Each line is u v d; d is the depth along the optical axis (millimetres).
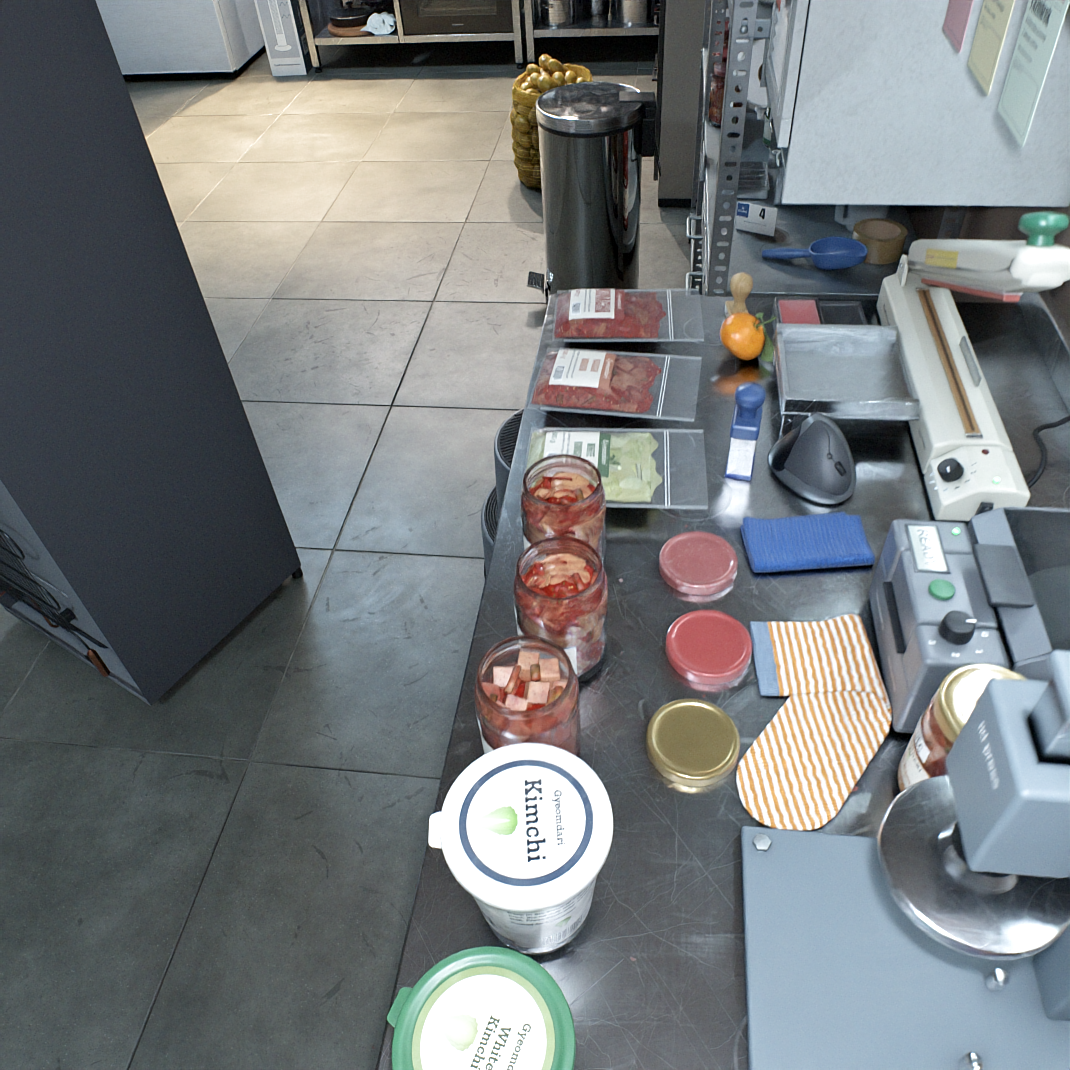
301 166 3931
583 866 559
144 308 1498
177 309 1556
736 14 1349
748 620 869
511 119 3485
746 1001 624
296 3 4673
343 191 3713
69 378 1424
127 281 1452
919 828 494
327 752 1782
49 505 1474
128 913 1567
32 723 1870
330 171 3871
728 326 1150
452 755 780
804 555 911
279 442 2514
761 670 822
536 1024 552
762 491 999
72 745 1827
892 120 1125
